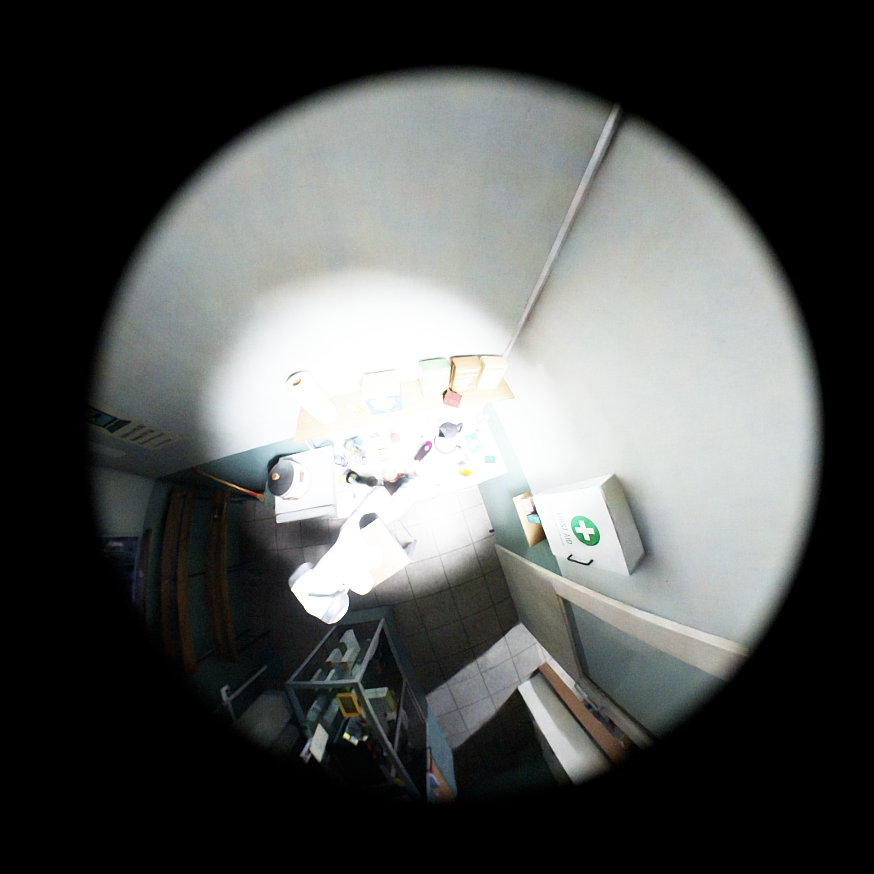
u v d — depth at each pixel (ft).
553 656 1.945
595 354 1.219
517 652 3.111
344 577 1.050
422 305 1.447
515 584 3.724
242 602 2.206
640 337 0.781
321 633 2.653
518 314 1.822
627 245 0.534
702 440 0.512
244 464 2.546
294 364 1.423
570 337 1.420
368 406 1.863
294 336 1.164
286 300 0.853
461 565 4.568
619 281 0.738
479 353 2.367
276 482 2.086
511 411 2.958
